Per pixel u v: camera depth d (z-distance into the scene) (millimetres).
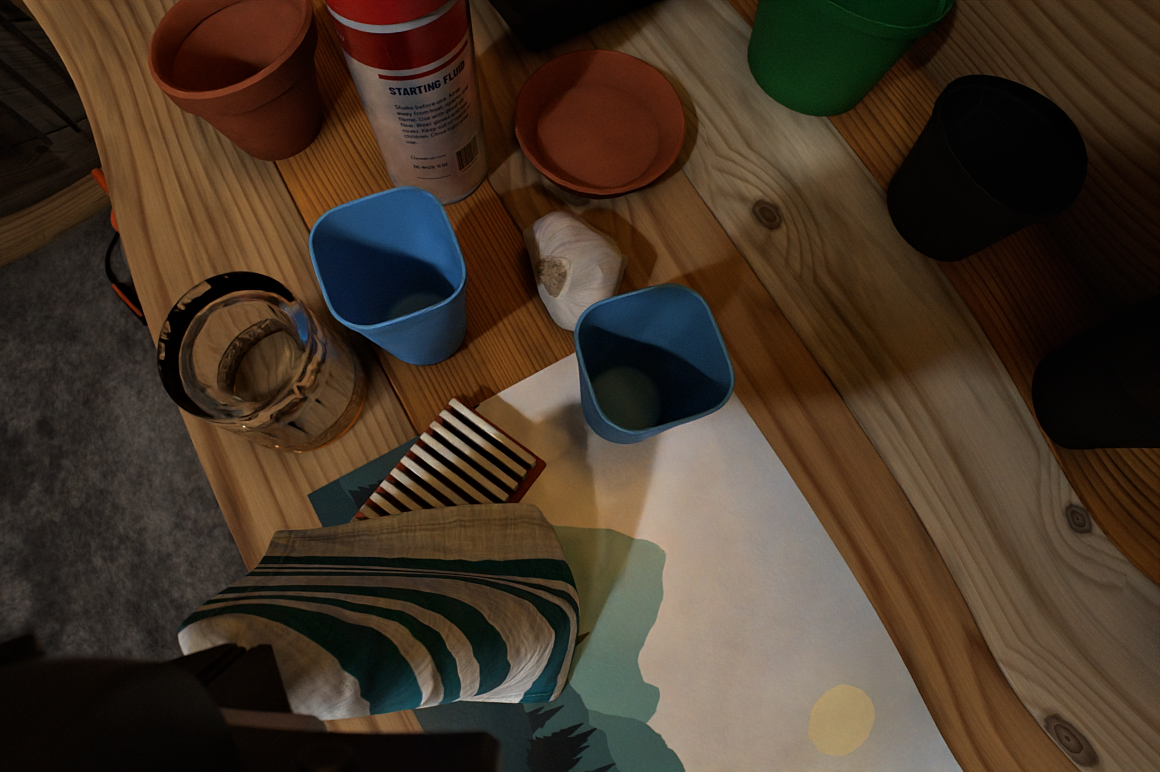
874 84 394
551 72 403
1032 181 354
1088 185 371
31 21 1012
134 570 1134
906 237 399
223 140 404
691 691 328
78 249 1301
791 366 377
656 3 445
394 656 169
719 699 327
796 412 369
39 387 1217
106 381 1227
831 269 394
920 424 370
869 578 346
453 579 248
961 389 377
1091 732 327
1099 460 368
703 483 356
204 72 358
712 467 359
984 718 326
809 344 381
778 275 392
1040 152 345
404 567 283
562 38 425
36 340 1243
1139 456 369
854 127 423
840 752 320
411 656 176
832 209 405
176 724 52
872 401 373
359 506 347
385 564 284
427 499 324
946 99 341
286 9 347
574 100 414
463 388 367
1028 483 363
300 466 352
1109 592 346
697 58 432
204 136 405
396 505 334
